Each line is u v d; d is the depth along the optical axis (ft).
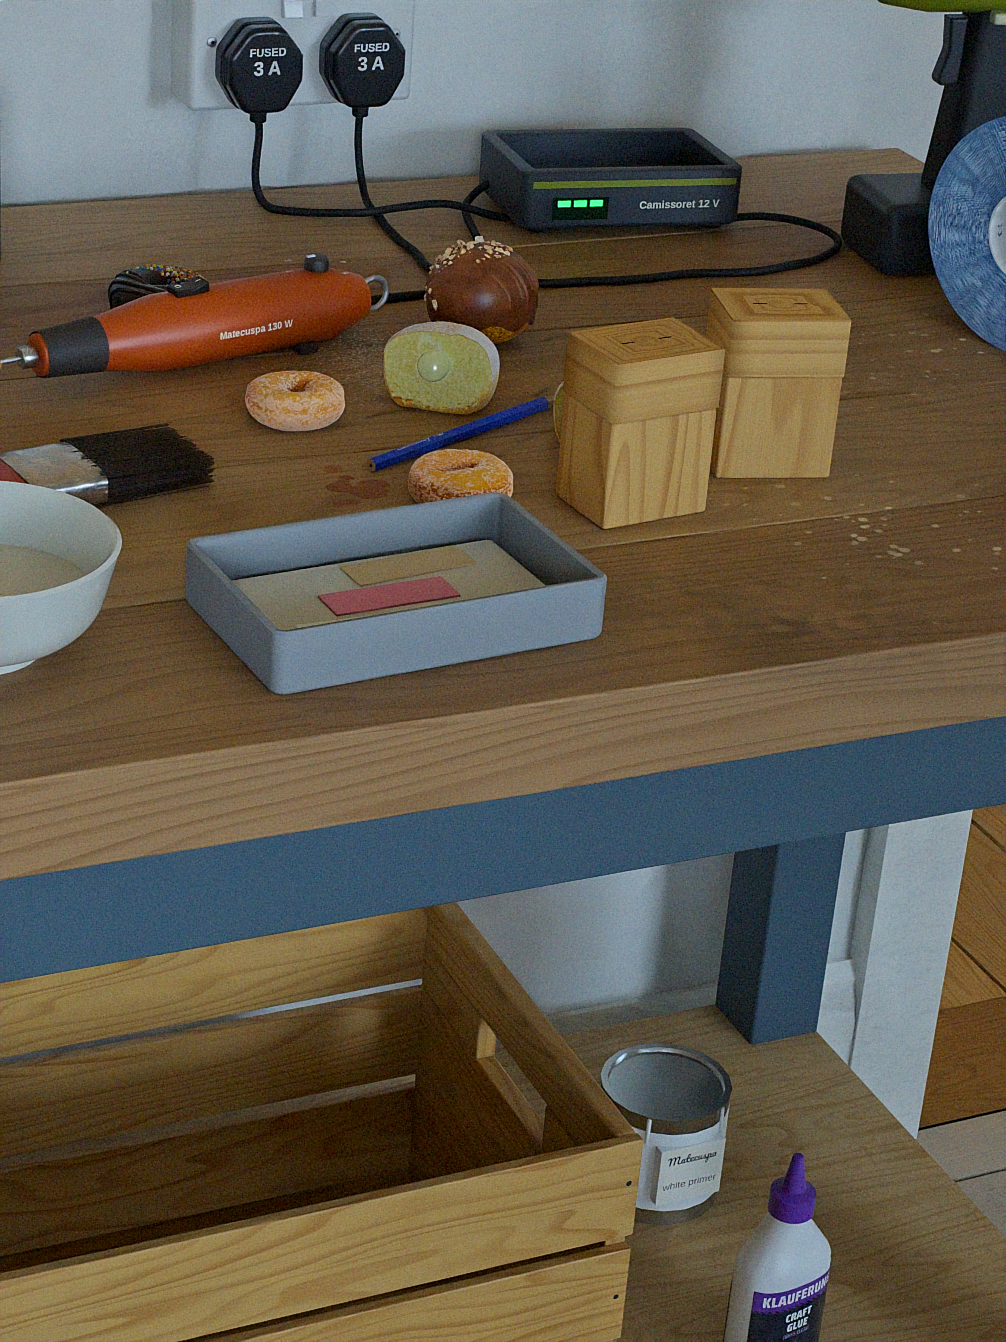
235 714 3.790
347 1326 5.293
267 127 5.840
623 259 5.577
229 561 4.083
